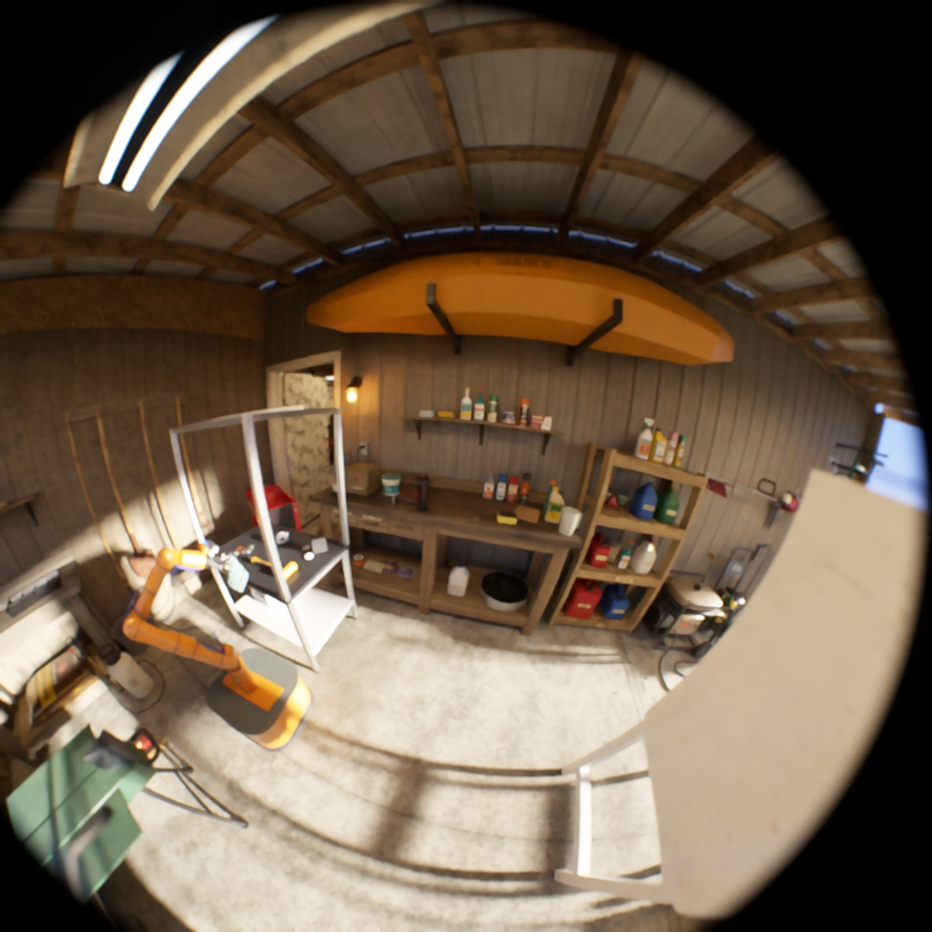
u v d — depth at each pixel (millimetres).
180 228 486
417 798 670
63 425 532
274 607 1531
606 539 1705
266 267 1291
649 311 573
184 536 1651
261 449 2420
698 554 1371
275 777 660
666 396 1125
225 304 1412
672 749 255
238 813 431
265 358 2099
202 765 572
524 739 920
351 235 1155
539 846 380
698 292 642
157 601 1366
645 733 392
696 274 583
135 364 909
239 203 498
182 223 456
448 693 1243
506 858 361
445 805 634
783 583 144
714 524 1227
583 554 1414
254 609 1478
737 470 991
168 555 639
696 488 984
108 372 734
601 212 563
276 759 750
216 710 717
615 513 1304
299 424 2741
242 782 580
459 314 1005
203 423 763
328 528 1859
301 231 951
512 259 678
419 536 1609
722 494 967
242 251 1005
